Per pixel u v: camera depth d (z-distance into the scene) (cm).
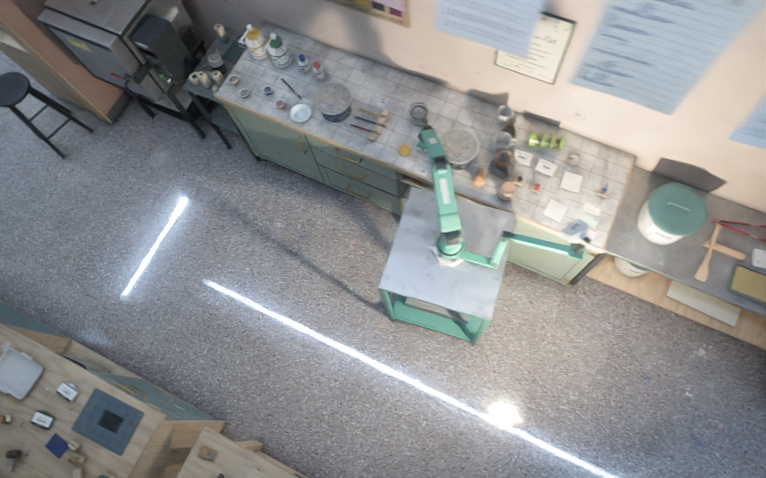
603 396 326.4
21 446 251.8
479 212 273.3
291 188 389.6
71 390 257.6
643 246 275.7
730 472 307.6
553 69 251.5
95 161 408.9
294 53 320.8
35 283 377.1
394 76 310.2
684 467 310.0
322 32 312.5
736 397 321.2
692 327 337.0
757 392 321.4
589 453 315.9
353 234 374.1
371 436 327.3
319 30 312.0
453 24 110.2
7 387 261.4
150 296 368.1
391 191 332.4
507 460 317.6
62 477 245.7
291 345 350.0
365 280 362.0
